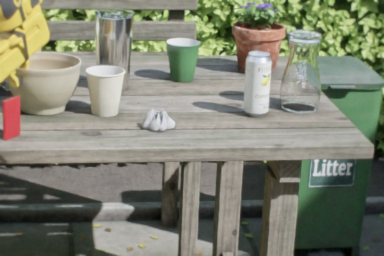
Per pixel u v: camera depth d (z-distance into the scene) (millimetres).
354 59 3005
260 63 1931
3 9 1640
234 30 2288
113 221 3229
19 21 1774
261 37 2249
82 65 2332
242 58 2297
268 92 1965
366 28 3652
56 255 2957
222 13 3560
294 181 1869
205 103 2060
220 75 2287
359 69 2884
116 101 1938
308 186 2881
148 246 3049
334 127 1938
